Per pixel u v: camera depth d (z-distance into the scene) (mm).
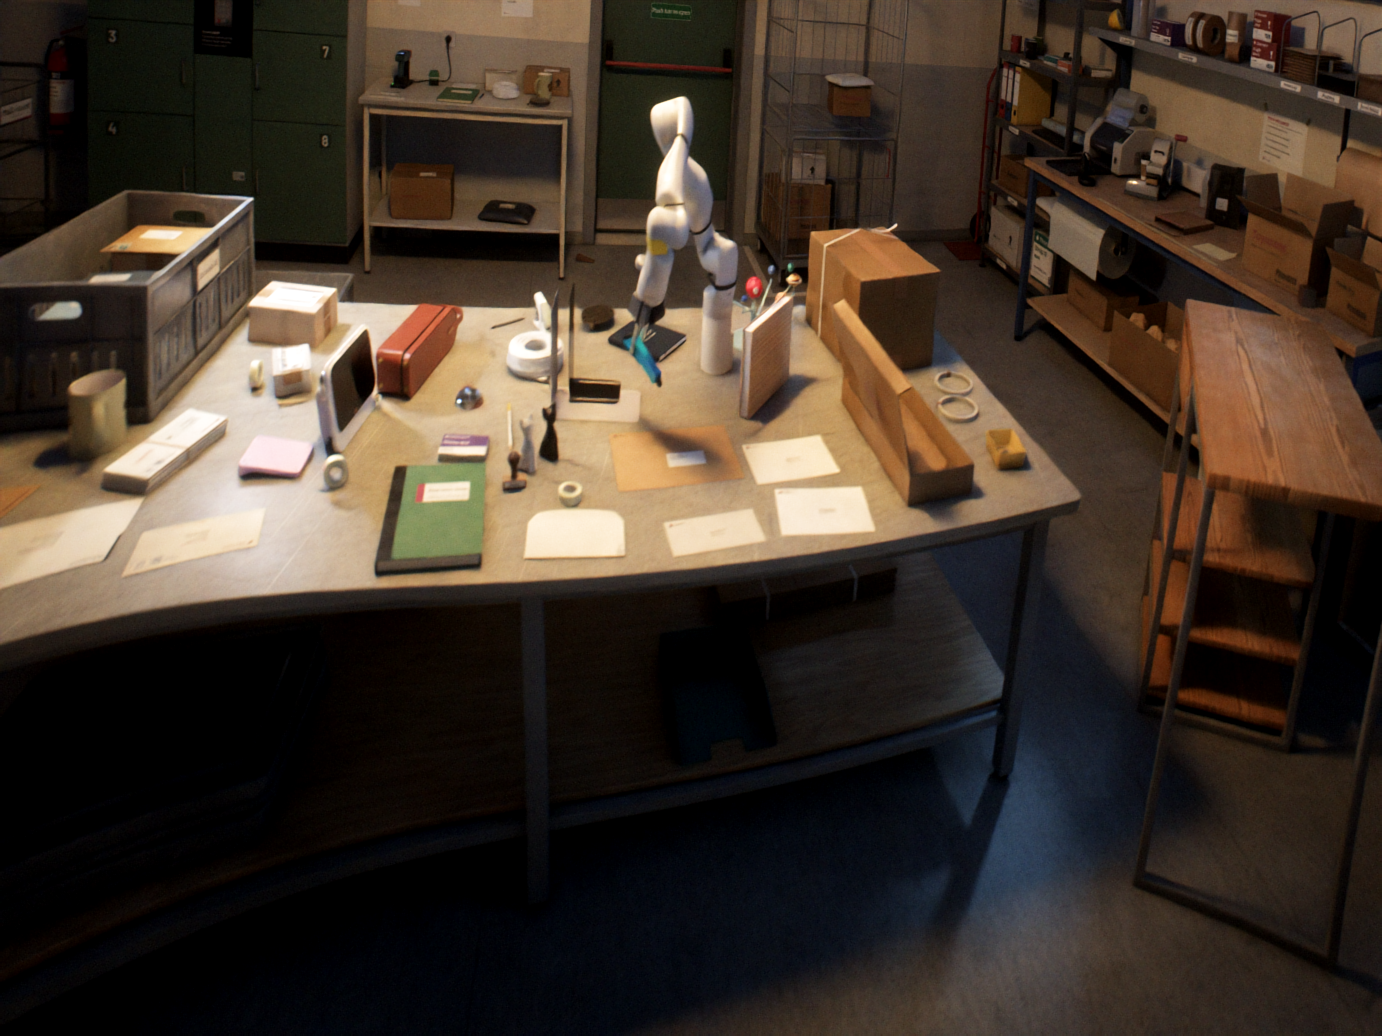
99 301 1630
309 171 4331
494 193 5209
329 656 1873
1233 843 1917
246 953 1492
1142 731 2260
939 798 2024
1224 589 2486
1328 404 2043
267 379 1919
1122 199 4195
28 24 4098
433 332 2136
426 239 5044
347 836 1502
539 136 5295
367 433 1819
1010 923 1716
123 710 1572
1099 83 5093
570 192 5397
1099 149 4769
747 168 5842
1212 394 2087
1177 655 1768
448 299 4355
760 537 1756
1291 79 3508
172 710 1581
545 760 1601
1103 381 4469
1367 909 1780
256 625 1909
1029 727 2270
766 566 1695
